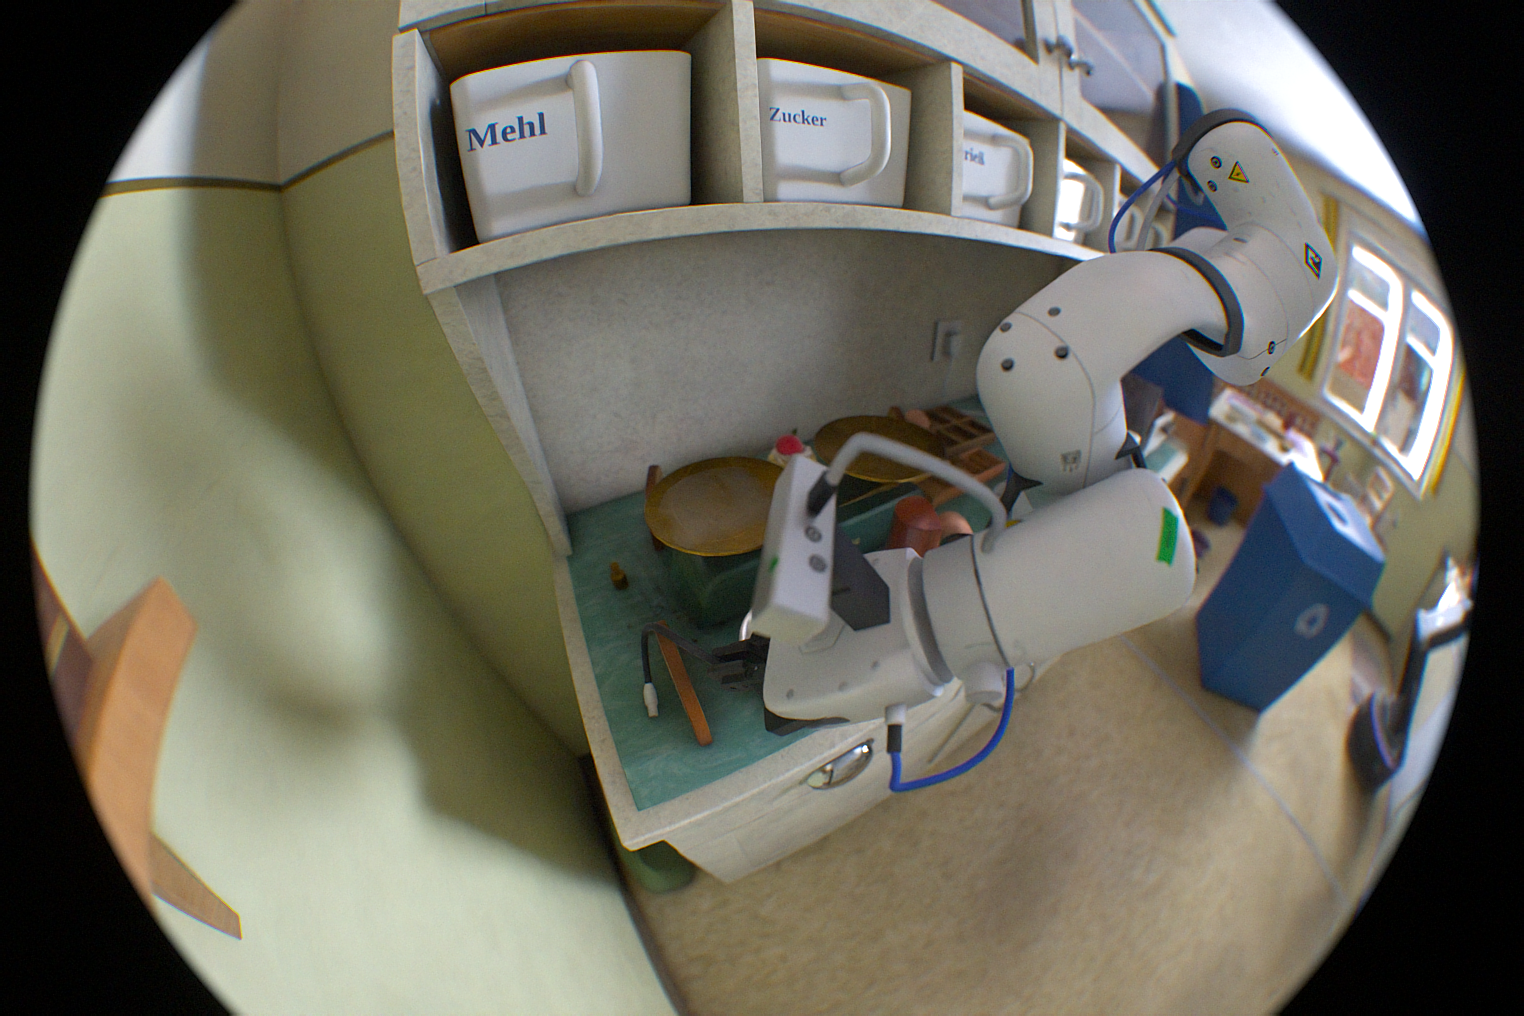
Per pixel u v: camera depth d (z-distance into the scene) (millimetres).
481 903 295
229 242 138
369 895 158
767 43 226
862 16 179
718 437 685
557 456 574
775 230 534
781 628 166
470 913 265
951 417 821
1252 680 812
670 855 751
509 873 394
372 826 217
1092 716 1060
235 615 158
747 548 372
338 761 220
